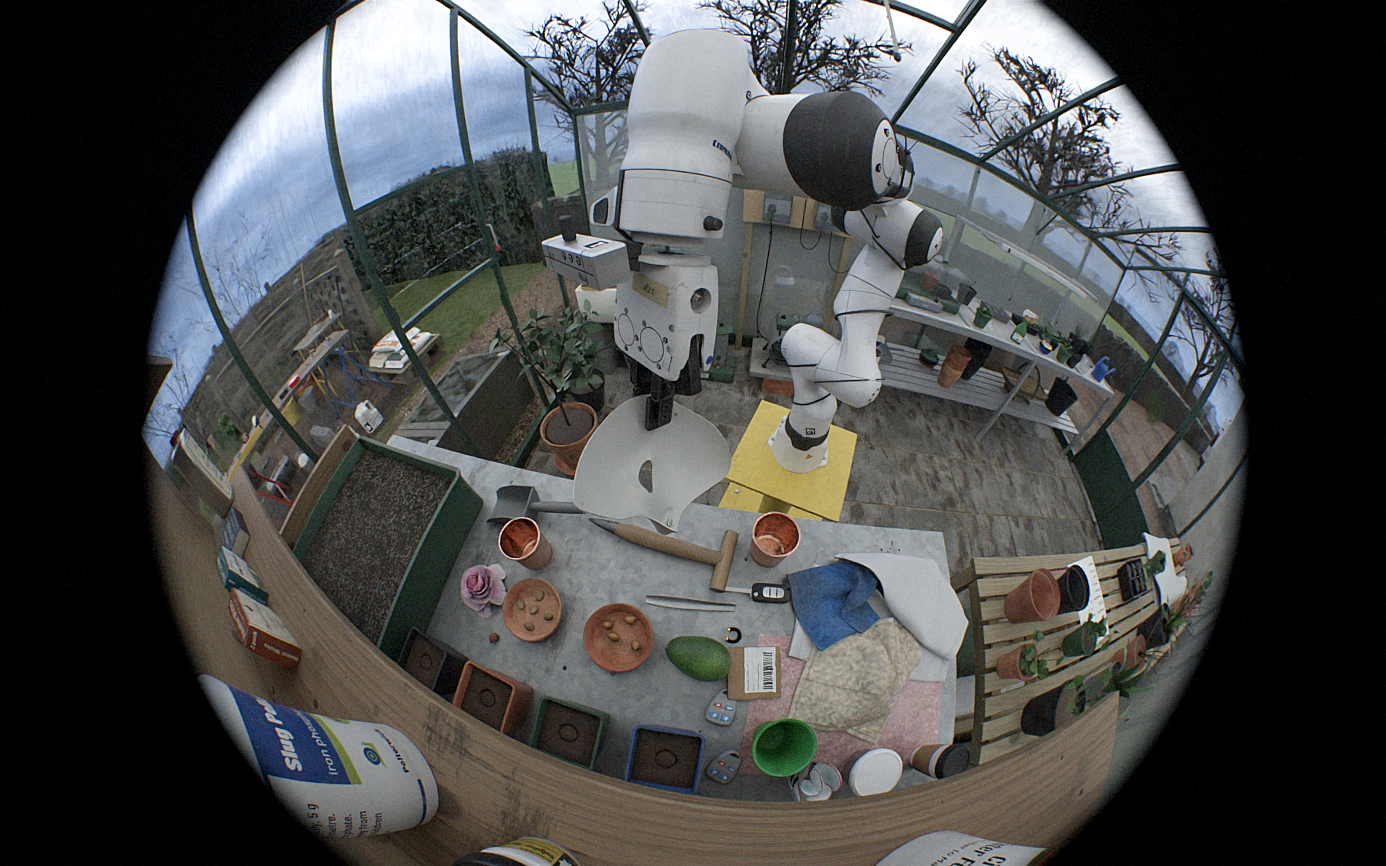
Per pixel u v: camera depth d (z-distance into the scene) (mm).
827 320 2080
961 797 73
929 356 1923
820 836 82
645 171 176
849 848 71
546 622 470
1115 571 435
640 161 174
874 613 467
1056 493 1513
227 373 993
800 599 502
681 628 481
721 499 1622
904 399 2116
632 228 204
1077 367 1231
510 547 516
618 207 203
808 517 1534
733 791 299
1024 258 1071
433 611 450
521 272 3759
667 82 133
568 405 1666
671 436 370
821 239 3016
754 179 223
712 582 512
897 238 426
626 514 309
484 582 492
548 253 211
